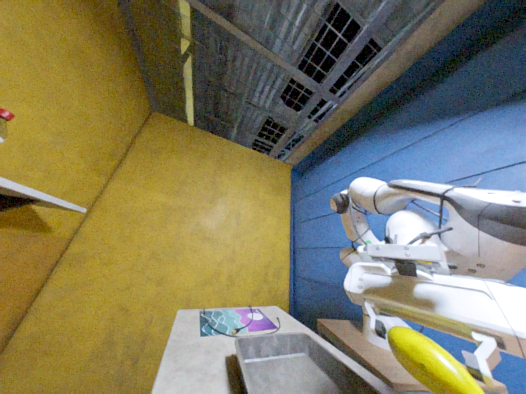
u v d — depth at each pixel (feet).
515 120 1.889
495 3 2.366
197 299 3.939
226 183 5.500
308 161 6.563
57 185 2.717
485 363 0.468
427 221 1.016
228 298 4.259
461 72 2.449
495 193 0.743
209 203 4.964
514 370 1.575
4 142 1.927
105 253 3.478
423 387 1.230
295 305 4.881
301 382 0.994
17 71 1.879
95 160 3.396
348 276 0.959
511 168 1.848
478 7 2.598
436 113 2.620
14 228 2.261
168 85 5.897
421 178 2.614
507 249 0.696
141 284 3.565
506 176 1.867
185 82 8.638
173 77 6.143
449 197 0.879
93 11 2.558
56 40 2.175
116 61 3.265
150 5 3.830
